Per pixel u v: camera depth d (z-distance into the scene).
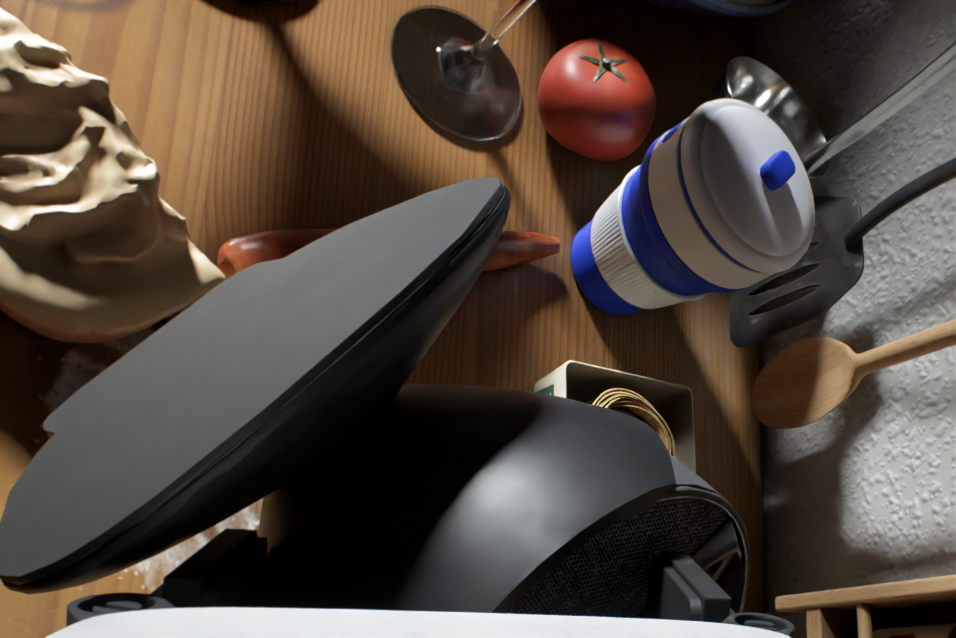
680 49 0.595
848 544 0.513
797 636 0.530
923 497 0.480
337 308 0.163
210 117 0.376
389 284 0.160
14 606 0.300
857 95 0.568
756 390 0.494
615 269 0.461
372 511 0.166
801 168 0.444
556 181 0.499
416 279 0.157
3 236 0.291
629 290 0.468
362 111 0.425
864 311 0.533
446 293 0.162
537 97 0.501
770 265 0.421
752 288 0.529
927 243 0.506
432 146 0.448
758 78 0.542
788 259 0.429
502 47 0.491
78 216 0.297
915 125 0.528
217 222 0.370
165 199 0.358
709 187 0.399
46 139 0.295
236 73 0.387
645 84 0.480
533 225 0.481
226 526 0.349
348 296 0.165
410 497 0.167
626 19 0.564
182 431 0.148
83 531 0.133
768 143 0.425
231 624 0.103
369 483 0.169
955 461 0.469
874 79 0.559
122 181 0.301
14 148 0.291
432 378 0.422
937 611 0.462
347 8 0.431
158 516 0.132
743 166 0.409
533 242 0.459
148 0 0.368
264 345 0.165
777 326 0.509
